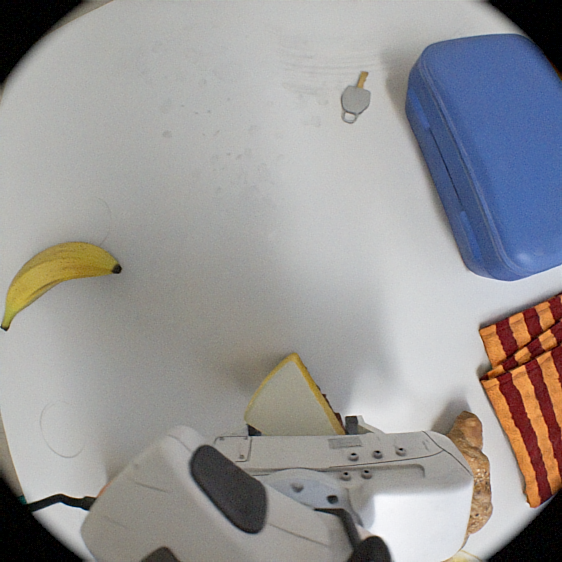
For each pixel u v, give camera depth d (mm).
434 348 269
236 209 298
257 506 90
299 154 296
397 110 289
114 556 85
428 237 277
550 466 231
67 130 329
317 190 291
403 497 130
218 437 206
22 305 289
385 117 290
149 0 334
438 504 129
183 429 101
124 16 335
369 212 285
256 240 294
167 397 292
